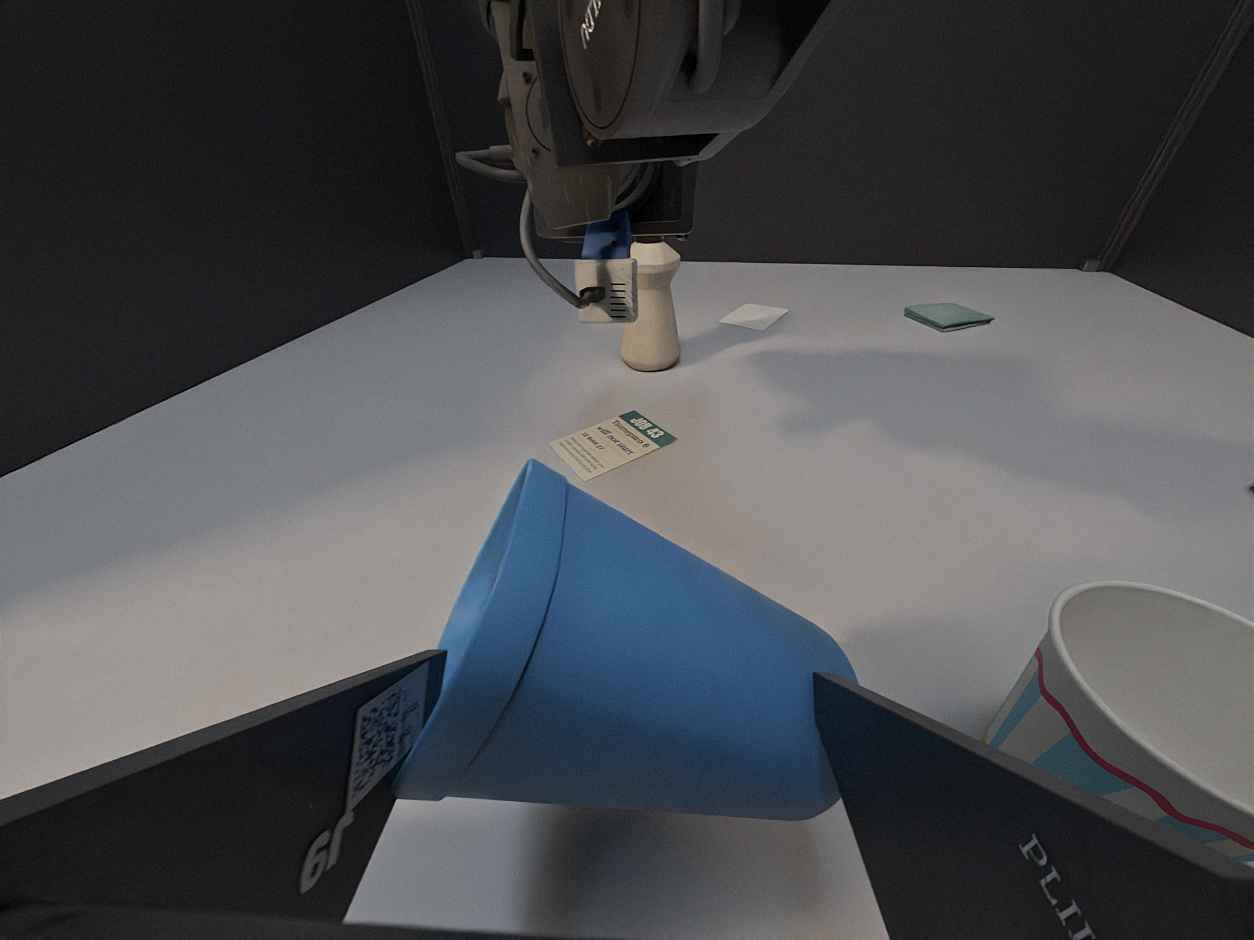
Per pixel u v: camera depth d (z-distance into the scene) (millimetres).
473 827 191
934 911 59
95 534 346
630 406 472
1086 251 784
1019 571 286
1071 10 633
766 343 590
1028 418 425
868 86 728
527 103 174
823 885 173
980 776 53
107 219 461
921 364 524
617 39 116
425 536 331
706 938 163
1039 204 762
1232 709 160
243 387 544
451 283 883
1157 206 700
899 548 305
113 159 461
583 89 140
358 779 70
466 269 969
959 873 55
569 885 176
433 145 903
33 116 407
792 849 182
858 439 408
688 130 140
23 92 400
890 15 677
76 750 222
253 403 510
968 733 213
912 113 734
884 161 778
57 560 326
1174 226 667
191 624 278
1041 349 544
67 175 431
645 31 105
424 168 886
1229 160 600
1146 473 356
